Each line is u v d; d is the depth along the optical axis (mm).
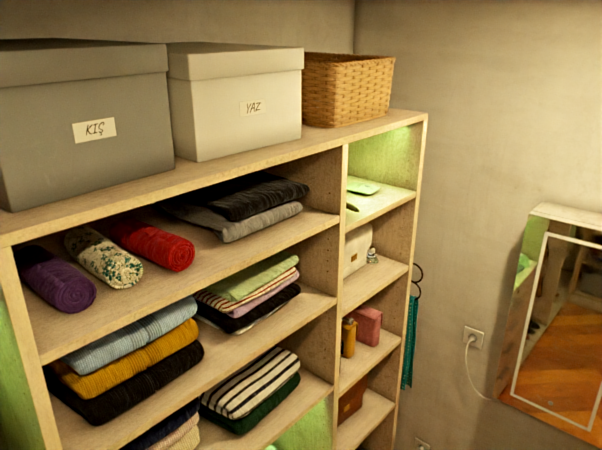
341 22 1963
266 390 1279
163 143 877
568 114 1600
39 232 673
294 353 1523
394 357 1786
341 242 1265
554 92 1608
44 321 804
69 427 906
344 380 1533
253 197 1083
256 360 1366
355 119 1297
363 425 1753
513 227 1832
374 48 1997
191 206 1176
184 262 967
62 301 802
